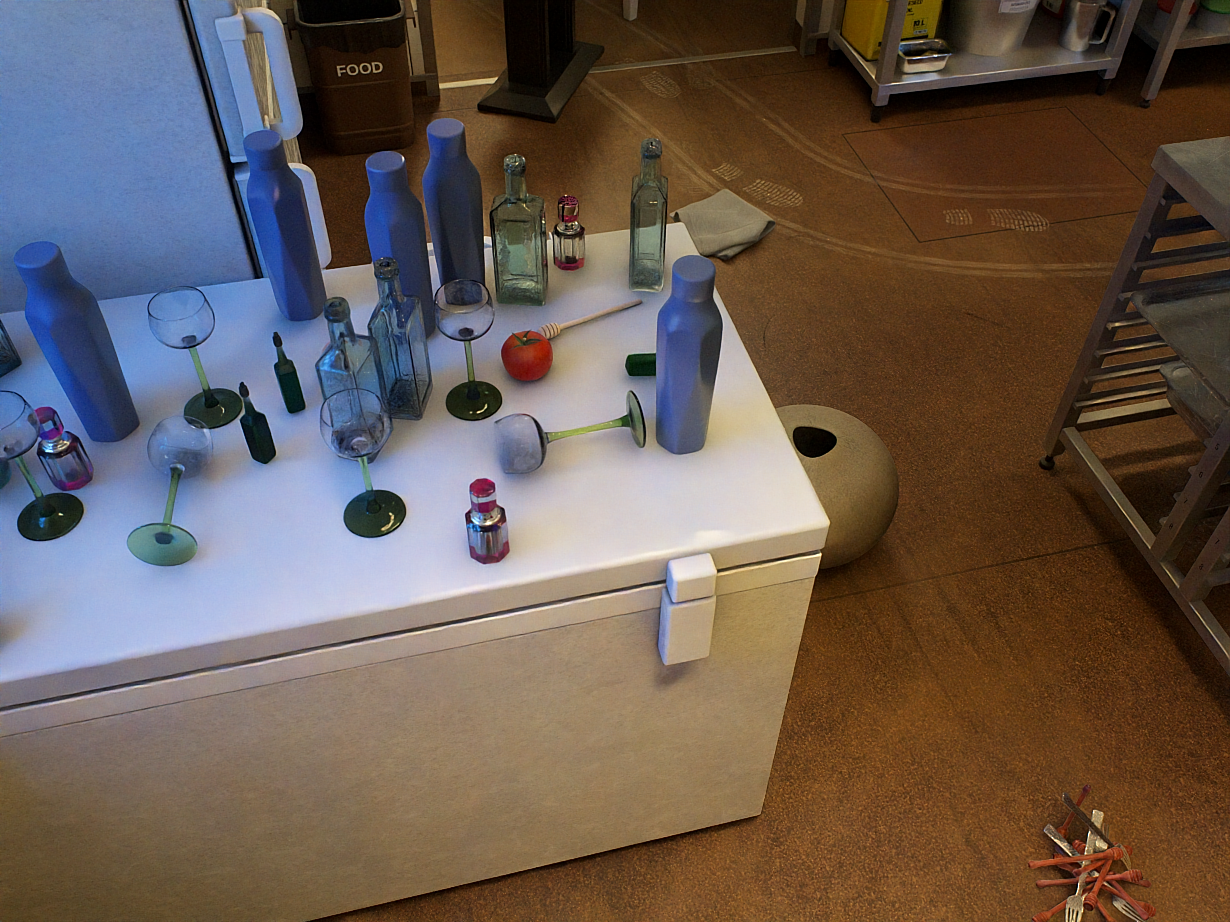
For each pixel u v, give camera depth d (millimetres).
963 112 3480
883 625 2155
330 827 1527
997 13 3346
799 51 3719
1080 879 1778
